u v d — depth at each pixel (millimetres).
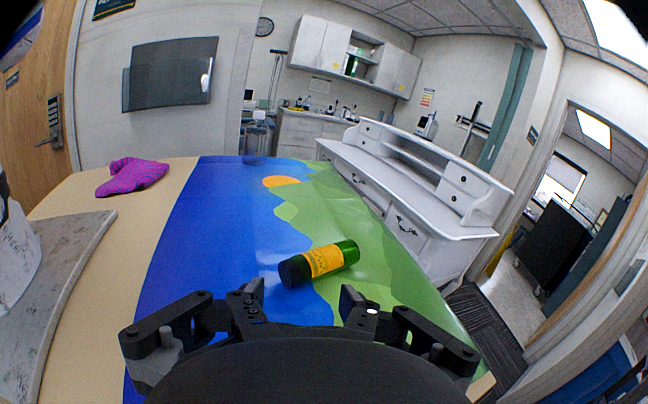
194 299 93
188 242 252
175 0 250
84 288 152
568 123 1553
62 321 113
